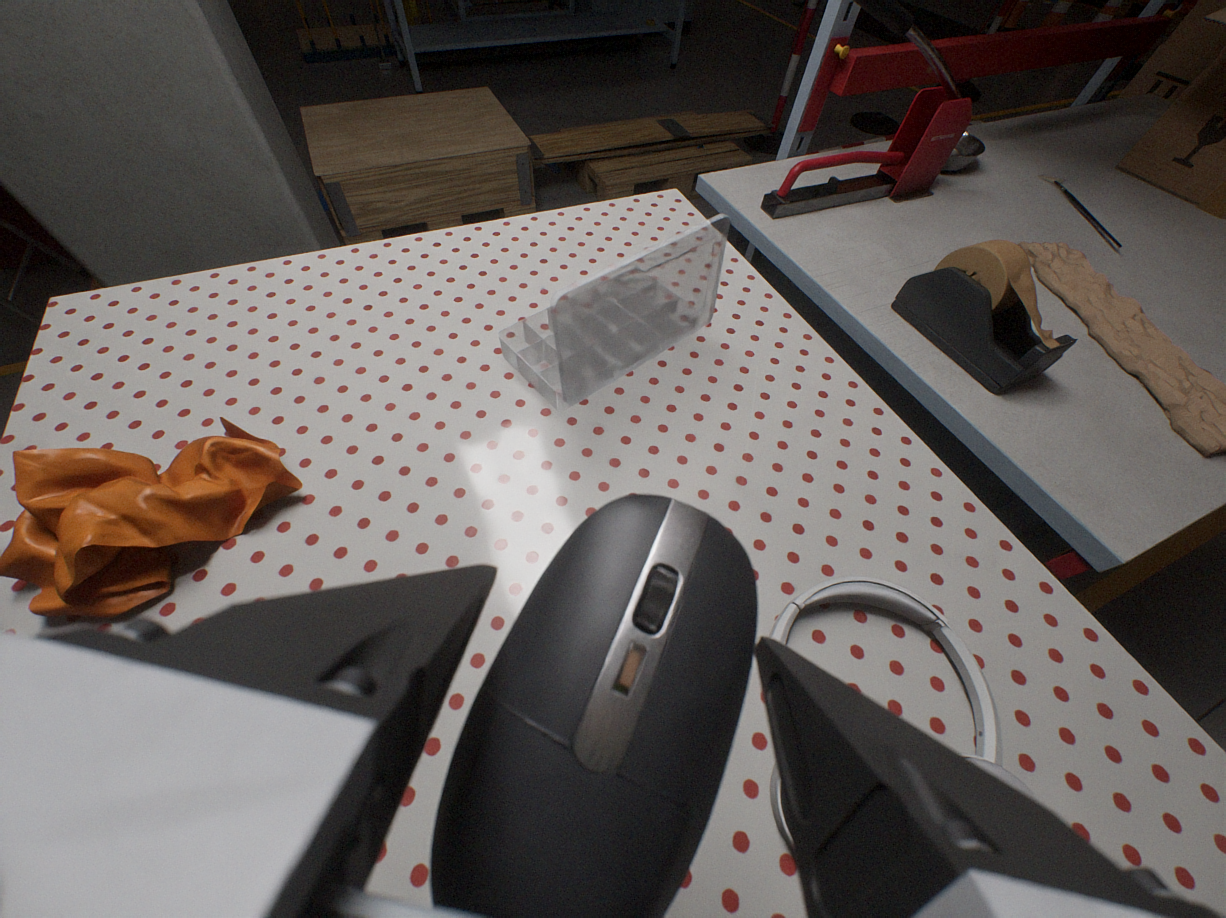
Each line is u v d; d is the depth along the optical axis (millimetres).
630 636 103
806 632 359
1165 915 56
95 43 741
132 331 509
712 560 115
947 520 420
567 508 410
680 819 93
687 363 517
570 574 113
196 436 436
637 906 88
